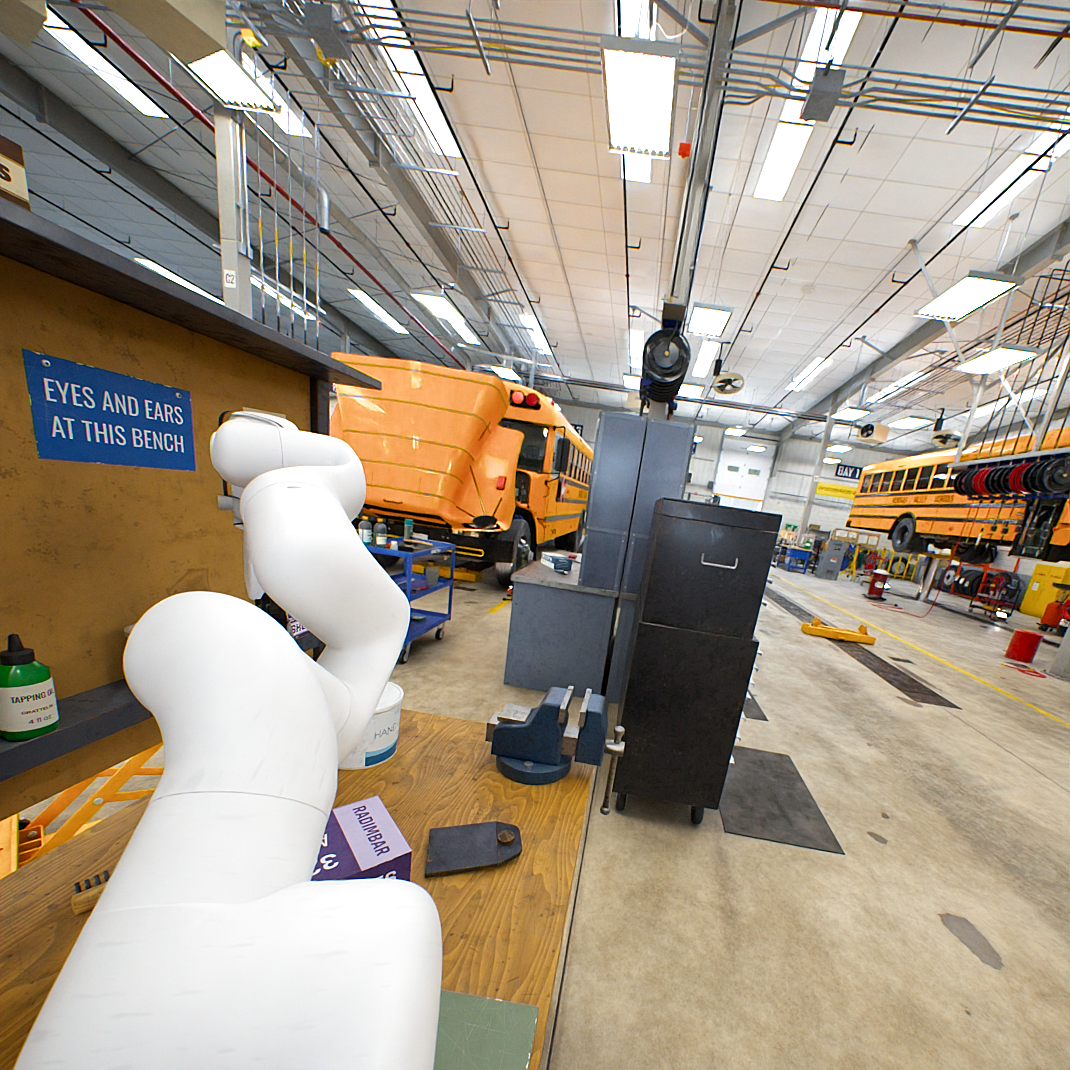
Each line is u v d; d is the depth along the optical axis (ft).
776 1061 4.280
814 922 5.880
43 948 1.742
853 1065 4.345
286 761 0.830
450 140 27.250
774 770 9.385
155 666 0.863
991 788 10.086
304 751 0.863
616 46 13.235
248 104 17.742
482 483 17.956
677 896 5.950
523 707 3.422
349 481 1.659
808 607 30.947
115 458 2.054
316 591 1.208
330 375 2.948
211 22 12.387
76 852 2.149
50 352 1.781
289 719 0.864
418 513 17.443
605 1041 4.226
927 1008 4.999
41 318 1.739
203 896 0.674
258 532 1.227
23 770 1.624
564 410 78.405
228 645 0.870
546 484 24.354
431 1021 0.696
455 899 2.212
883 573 39.970
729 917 5.756
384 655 1.395
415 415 16.632
